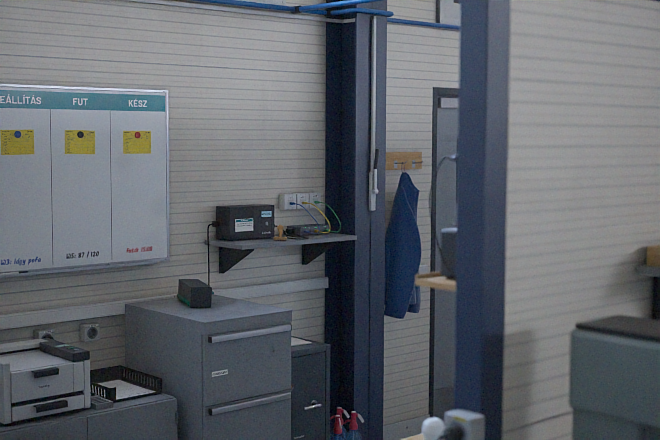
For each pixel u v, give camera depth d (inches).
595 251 100.69
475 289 90.09
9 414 152.83
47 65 174.90
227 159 201.37
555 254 96.31
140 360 181.27
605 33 99.44
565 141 96.27
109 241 184.32
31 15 172.42
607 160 101.12
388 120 230.45
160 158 190.34
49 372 155.43
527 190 92.88
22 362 159.00
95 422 159.91
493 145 89.21
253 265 207.39
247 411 173.59
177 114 192.97
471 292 90.45
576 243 98.52
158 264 192.29
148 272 190.91
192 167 195.99
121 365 181.99
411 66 234.27
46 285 177.38
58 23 175.73
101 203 182.75
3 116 169.61
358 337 215.22
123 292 187.64
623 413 84.55
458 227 91.16
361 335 215.77
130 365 183.84
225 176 201.31
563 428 99.03
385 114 216.31
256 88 205.02
